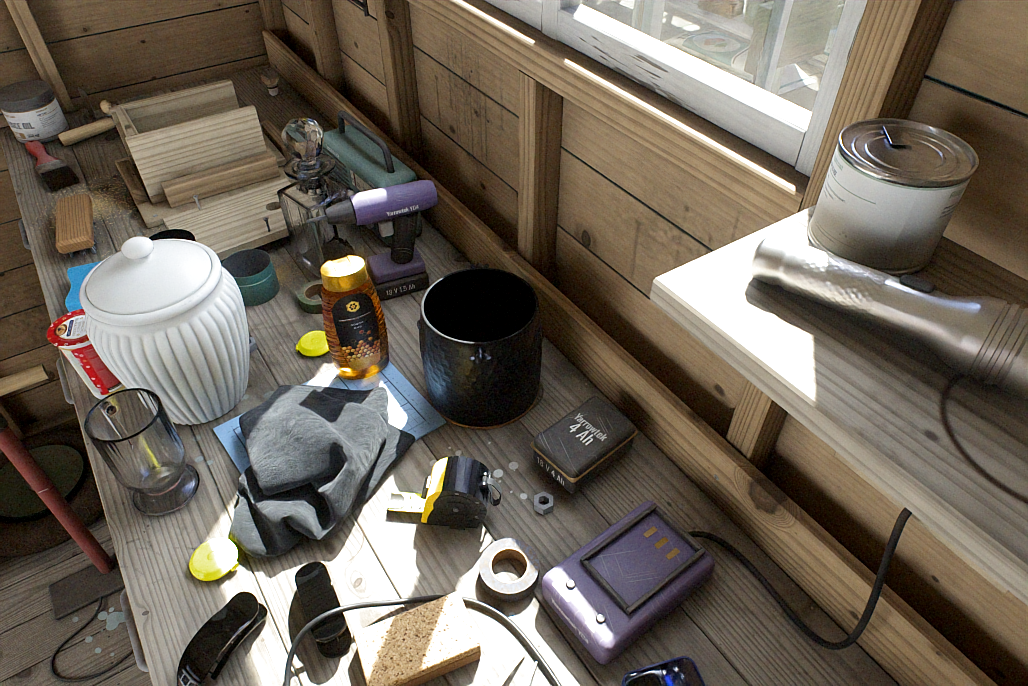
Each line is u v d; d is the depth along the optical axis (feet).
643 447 2.903
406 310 3.529
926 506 1.121
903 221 1.405
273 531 2.555
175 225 3.864
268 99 5.259
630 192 2.760
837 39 1.754
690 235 2.574
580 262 3.274
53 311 3.538
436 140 4.093
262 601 2.434
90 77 5.216
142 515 2.683
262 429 2.767
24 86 4.722
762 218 2.052
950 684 2.045
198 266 2.669
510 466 2.836
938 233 1.449
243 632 2.294
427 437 2.948
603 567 2.369
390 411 3.035
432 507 2.555
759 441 2.495
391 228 3.407
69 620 5.353
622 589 2.312
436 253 3.869
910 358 1.322
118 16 5.092
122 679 5.038
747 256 1.552
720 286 1.478
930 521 1.126
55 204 4.244
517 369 2.784
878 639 2.231
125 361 2.616
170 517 2.676
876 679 2.236
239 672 2.262
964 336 1.218
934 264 1.528
